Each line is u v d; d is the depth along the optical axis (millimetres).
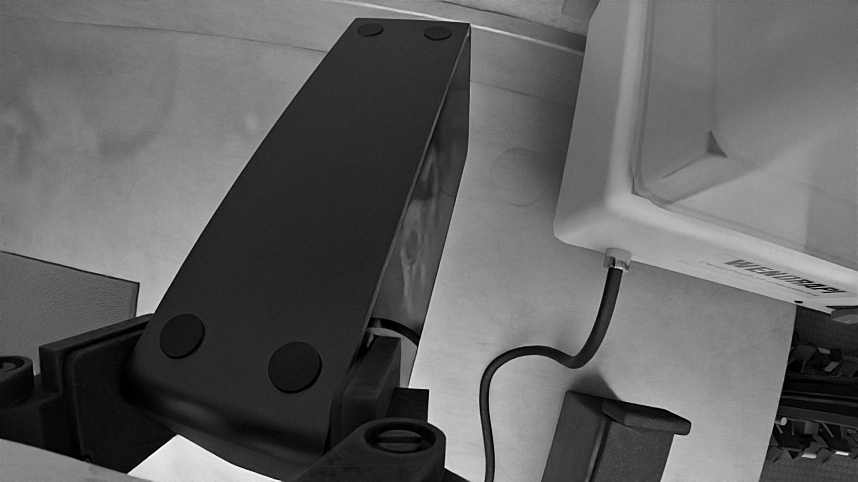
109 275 433
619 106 202
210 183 444
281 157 116
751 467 399
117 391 78
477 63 414
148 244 437
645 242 227
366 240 97
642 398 412
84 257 436
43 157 452
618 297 425
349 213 103
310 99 133
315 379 78
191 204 441
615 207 193
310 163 114
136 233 438
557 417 411
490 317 424
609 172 198
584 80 287
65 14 453
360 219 101
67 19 467
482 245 433
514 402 414
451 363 419
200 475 405
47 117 459
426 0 360
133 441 81
